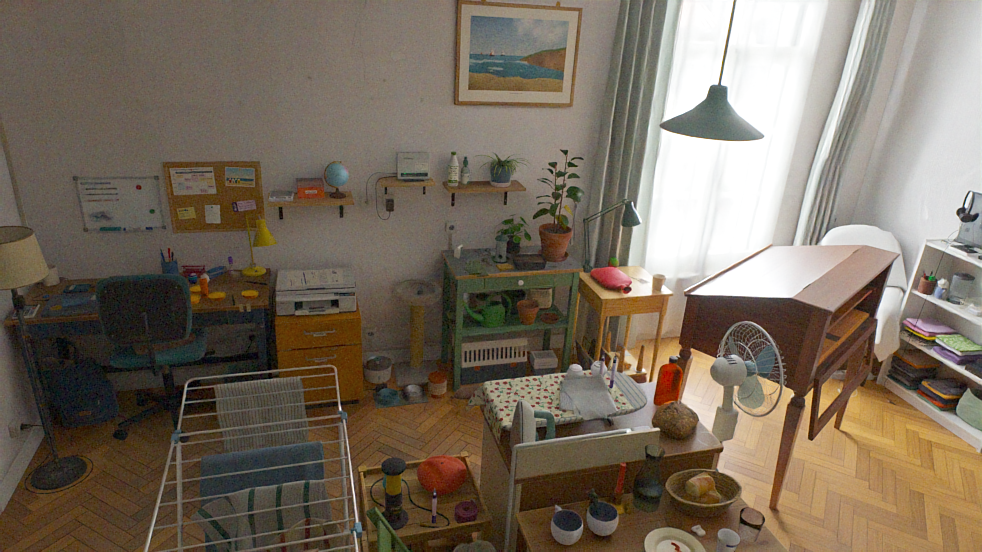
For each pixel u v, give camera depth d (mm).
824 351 3277
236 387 2340
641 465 2319
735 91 4263
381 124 3769
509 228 3974
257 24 3393
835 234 4738
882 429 4061
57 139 3340
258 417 2412
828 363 3194
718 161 4429
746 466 3643
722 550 2043
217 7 3314
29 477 3232
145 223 3603
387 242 4058
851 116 4495
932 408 4182
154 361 3312
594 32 3921
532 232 4324
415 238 4102
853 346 3402
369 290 4149
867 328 3584
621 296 3923
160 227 3629
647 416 2537
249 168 3642
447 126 3884
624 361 4351
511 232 4111
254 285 3648
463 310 4209
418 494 2465
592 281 4105
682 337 3406
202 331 3637
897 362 4402
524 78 3891
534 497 2229
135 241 3634
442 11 3627
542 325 4167
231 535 1978
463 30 3684
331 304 3697
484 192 4115
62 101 3283
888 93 4717
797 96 4459
